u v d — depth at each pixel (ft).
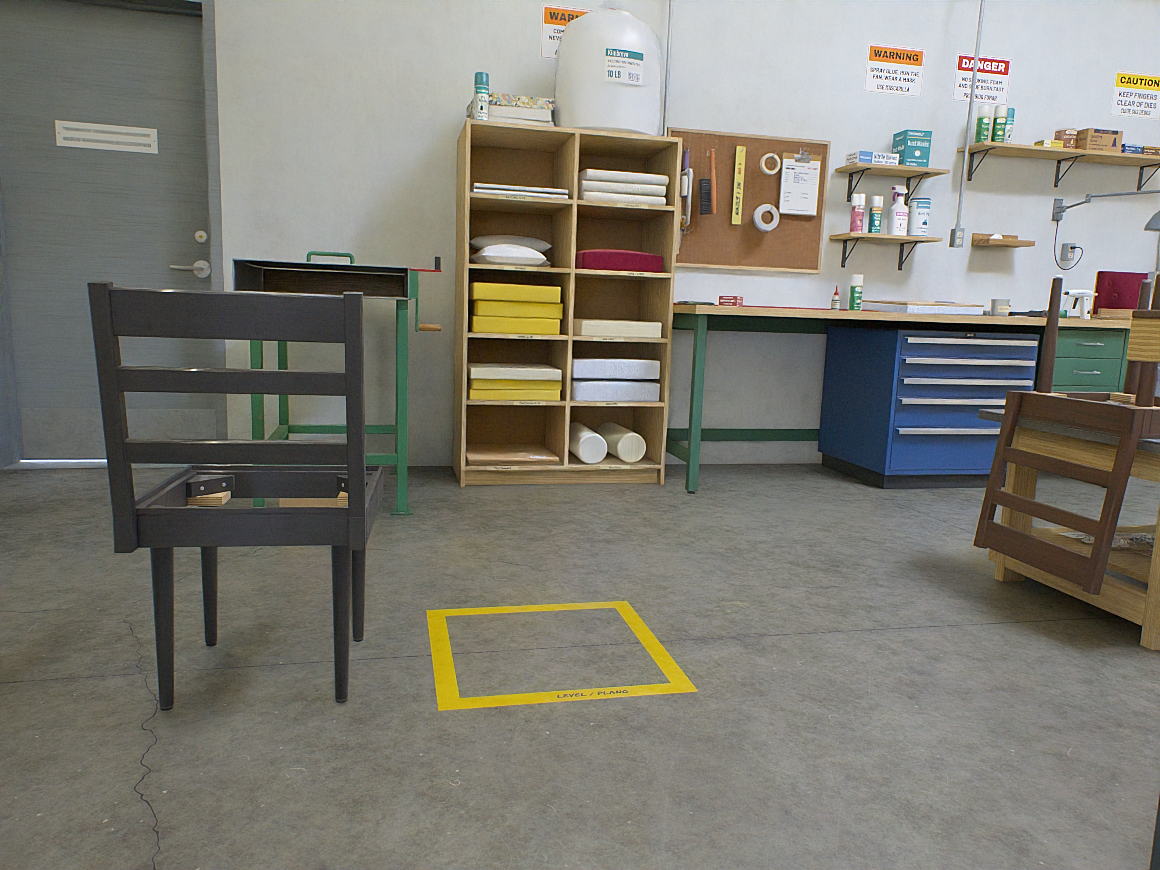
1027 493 8.887
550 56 13.558
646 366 13.023
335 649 5.675
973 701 6.136
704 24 14.054
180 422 13.595
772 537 10.407
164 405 13.506
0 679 5.935
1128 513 12.553
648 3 13.793
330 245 13.238
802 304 15.232
